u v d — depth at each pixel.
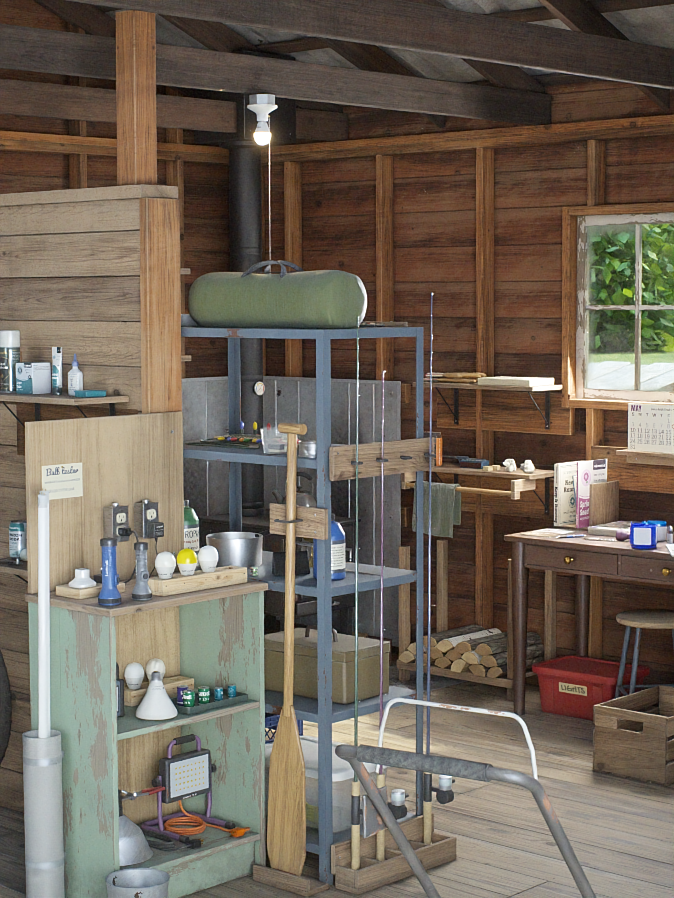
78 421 5.338
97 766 5.091
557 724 7.420
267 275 5.533
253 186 8.444
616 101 7.772
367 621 8.787
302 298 5.361
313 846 5.421
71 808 5.185
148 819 5.635
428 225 8.531
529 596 8.266
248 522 8.337
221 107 8.204
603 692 7.417
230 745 5.565
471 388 8.023
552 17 7.341
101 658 5.047
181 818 5.596
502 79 7.798
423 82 7.356
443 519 8.038
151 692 5.232
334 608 8.361
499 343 8.290
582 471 7.652
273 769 5.418
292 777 5.365
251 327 5.585
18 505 6.067
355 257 8.859
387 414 8.613
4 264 6.034
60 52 5.994
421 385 5.590
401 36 5.403
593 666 7.630
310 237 9.054
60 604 5.137
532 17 7.387
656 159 7.657
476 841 5.840
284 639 5.359
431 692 8.030
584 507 7.677
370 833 3.294
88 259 5.736
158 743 5.649
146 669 5.489
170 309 5.618
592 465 7.704
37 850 5.119
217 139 8.371
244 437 5.958
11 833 5.937
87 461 5.372
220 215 9.208
